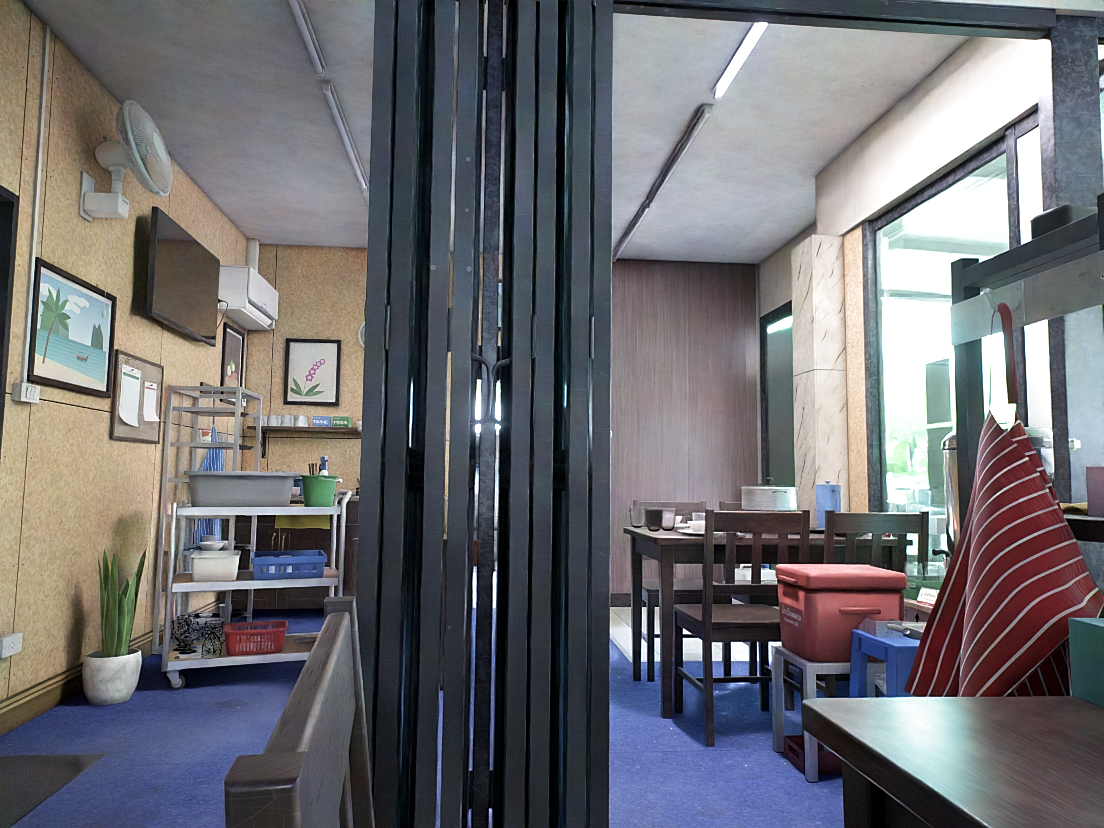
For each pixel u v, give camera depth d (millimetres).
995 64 3002
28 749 2792
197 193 4846
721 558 3294
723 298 6347
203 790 2432
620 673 3948
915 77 3464
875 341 3948
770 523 2970
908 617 2806
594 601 1591
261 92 3662
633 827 2199
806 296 4295
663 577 3246
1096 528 1002
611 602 6026
